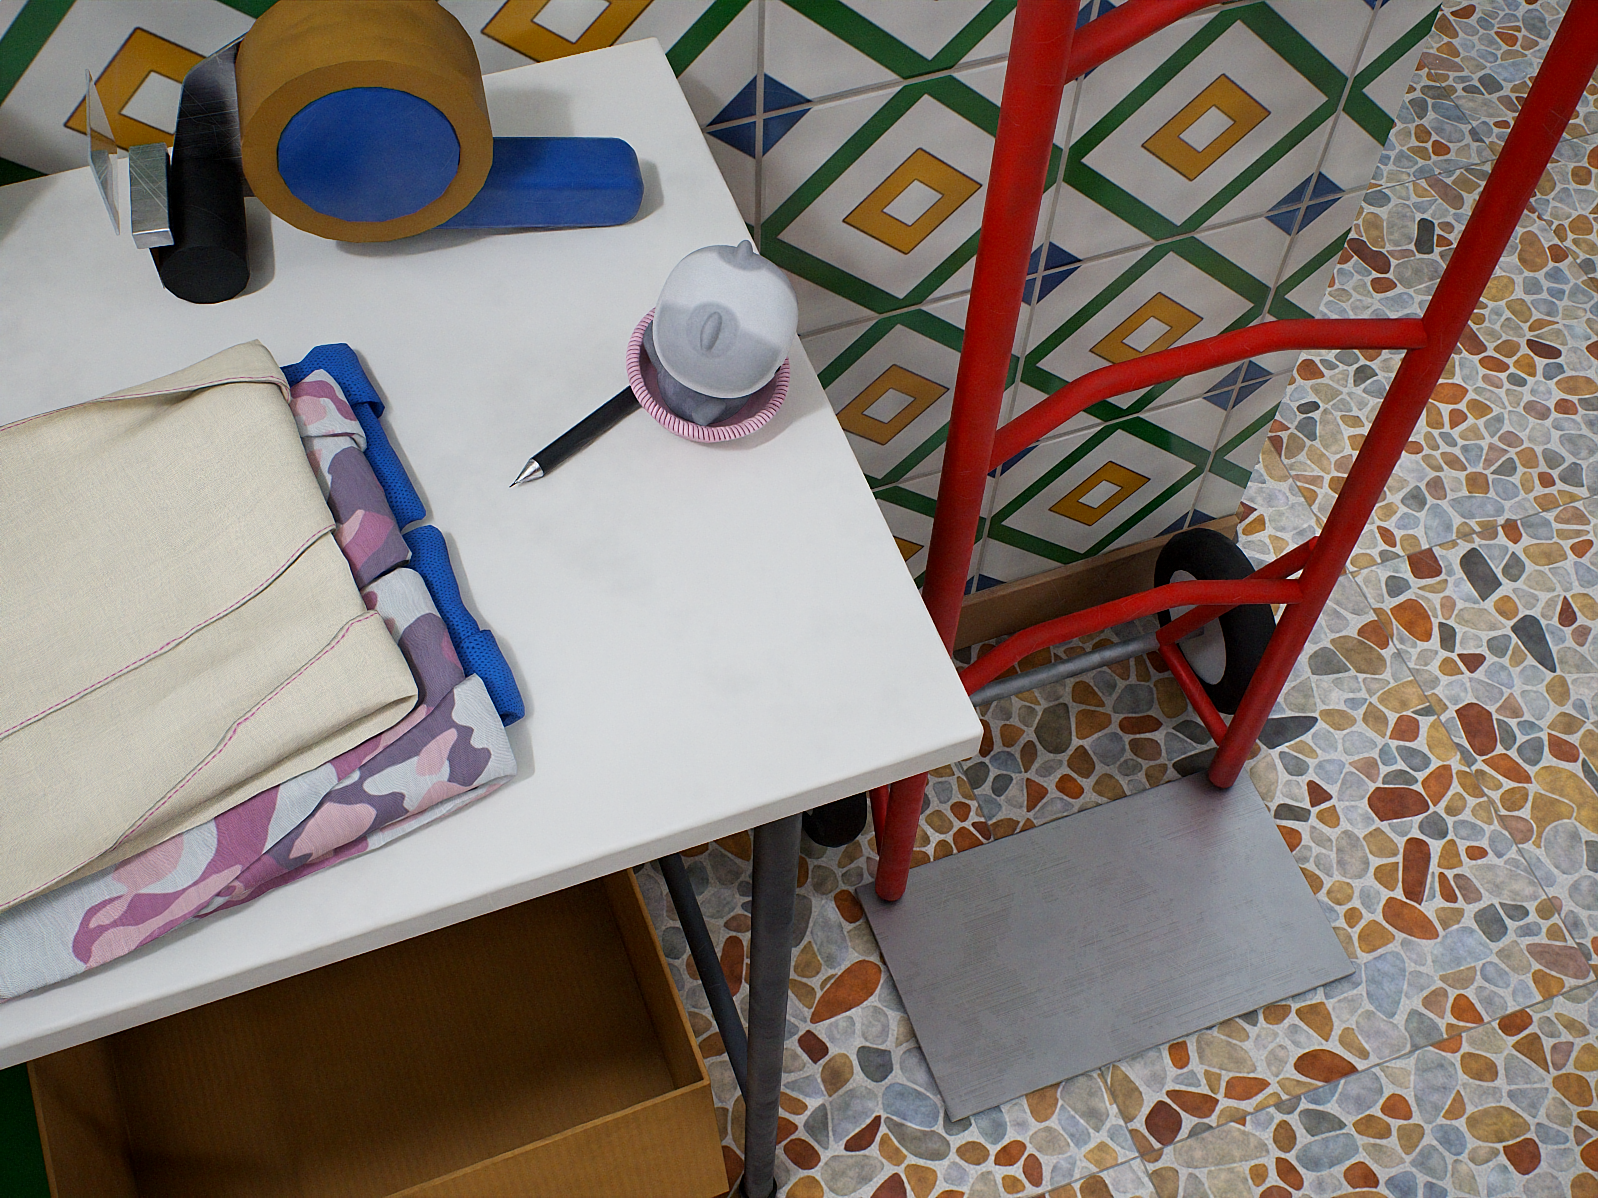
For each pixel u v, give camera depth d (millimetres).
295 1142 1387
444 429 802
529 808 710
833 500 790
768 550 775
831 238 1133
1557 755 1602
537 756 721
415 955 1467
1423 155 1977
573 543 774
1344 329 1075
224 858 680
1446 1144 1421
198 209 814
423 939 1474
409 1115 1401
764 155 1053
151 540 735
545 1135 1397
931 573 1098
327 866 694
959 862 1524
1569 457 1772
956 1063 1435
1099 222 1215
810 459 800
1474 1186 1405
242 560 729
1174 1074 1443
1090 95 1109
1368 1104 1435
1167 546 1570
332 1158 1382
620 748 725
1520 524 1729
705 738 728
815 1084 1429
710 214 873
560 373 820
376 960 1464
